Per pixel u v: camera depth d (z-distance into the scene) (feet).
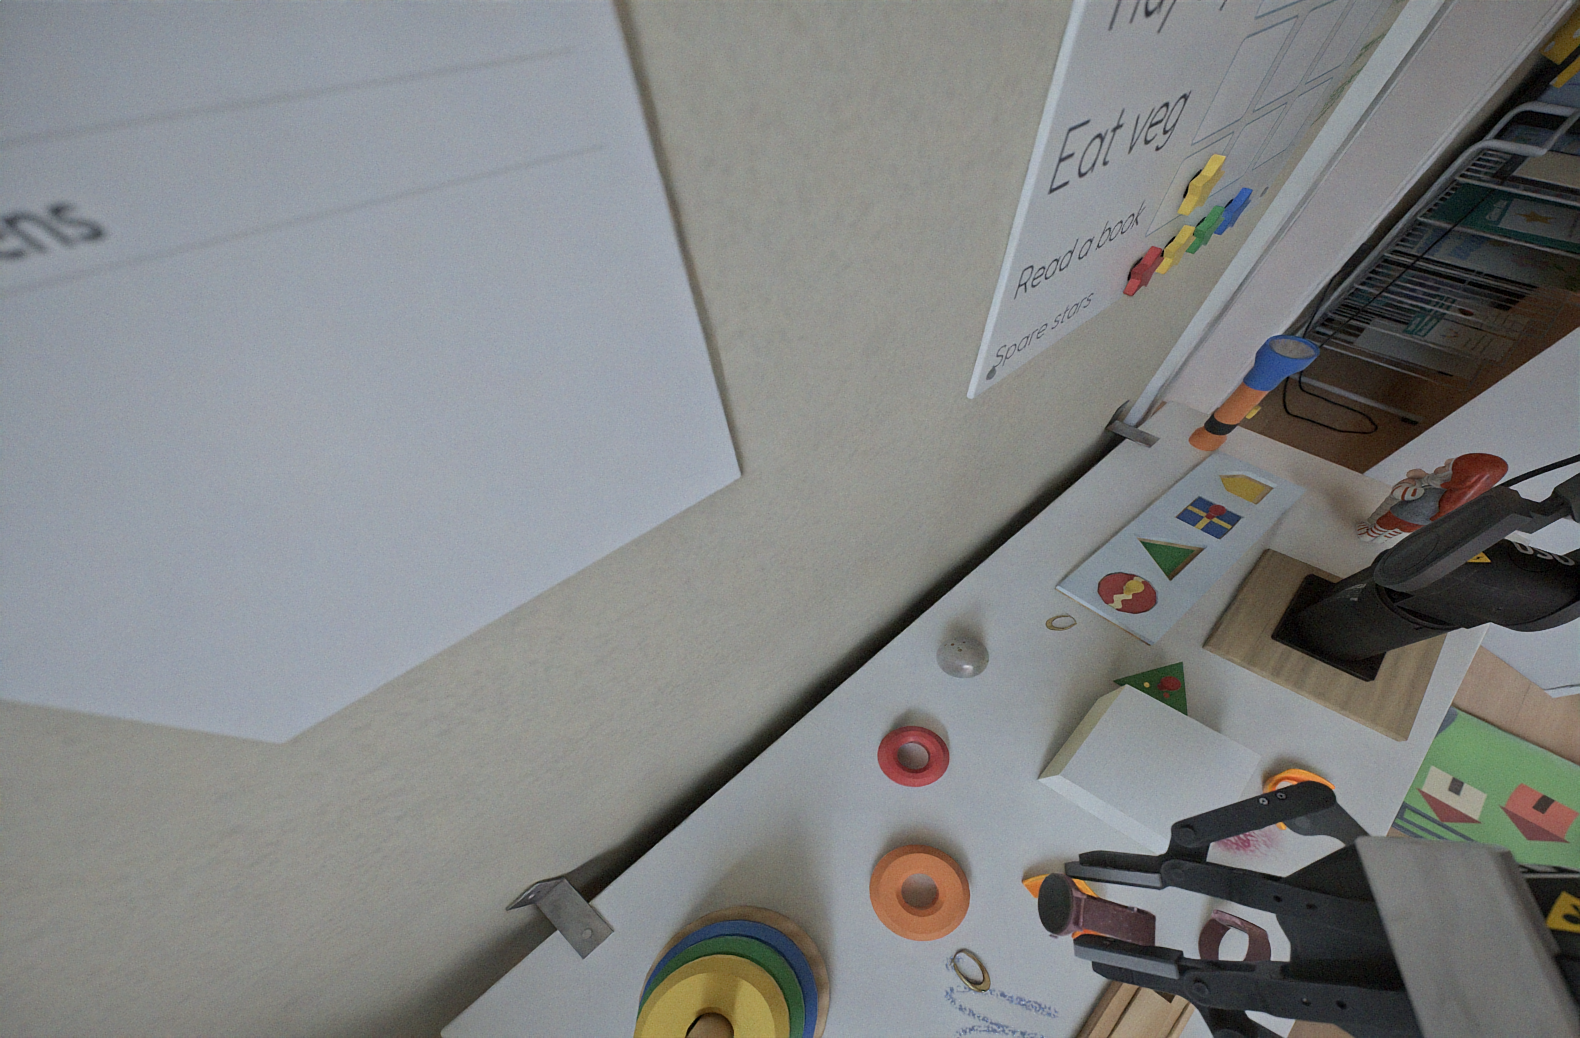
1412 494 1.534
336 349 0.277
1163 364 1.925
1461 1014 0.382
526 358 0.347
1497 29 2.602
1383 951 0.554
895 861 1.167
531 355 0.348
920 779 1.263
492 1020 1.074
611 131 0.294
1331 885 0.597
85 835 0.374
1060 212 0.677
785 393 0.570
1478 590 1.092
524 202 0.289
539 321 0.337
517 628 0.534
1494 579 1.072
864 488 0.881
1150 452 1.948
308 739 0.450
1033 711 1.418
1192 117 0.747
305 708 0.416
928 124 0.454
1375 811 1.279
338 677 0.417
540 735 0.710
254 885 0.528
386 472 0.336
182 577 0.300
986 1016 1.074
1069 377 1.248
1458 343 4.429
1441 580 1.111
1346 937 0.573
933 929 1.099
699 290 0.412
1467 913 0.396
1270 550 1.668
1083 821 1.270
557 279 0.327
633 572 0.603
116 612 0.290
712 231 0.386
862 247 0.500
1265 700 1.432
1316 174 1.336
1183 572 1.621
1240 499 1.780
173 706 0.345
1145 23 0.537
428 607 0.430
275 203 0.229
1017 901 1.182
